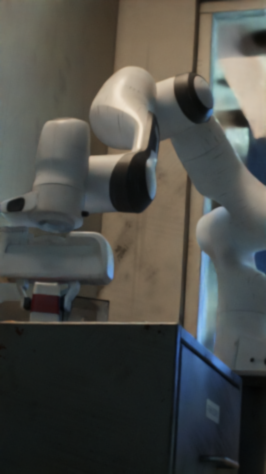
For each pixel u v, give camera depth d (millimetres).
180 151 2325
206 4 3442
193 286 3193
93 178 1872
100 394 1584
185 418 1605
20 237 1803
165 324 1586
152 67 3386
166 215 3235
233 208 2323
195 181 2346
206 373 1731
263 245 2336
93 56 3240
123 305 3194
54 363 1617
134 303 3186
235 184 2321
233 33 9356
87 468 1558
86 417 1580
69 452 1572
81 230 3115
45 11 2879
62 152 1812
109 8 3390
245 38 9630
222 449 1832
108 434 1564
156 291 3178
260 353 2260
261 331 2284
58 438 1583
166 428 1543
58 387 1605
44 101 2865
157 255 3208
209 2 3441
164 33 3408
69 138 1823
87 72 3187
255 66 10062
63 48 3003
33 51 2798
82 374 1600
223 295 2331
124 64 3416
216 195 2330
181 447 1581
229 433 1884
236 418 1940
